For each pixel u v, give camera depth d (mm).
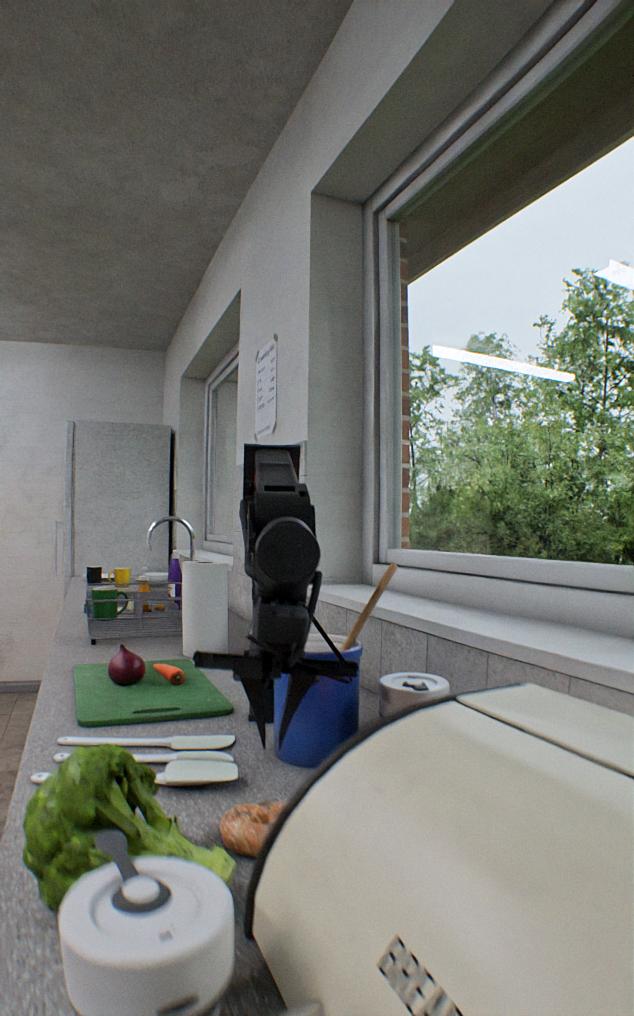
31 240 2274
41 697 947
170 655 1330
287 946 314
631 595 733
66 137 1606
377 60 1040
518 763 318
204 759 703
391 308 1376
